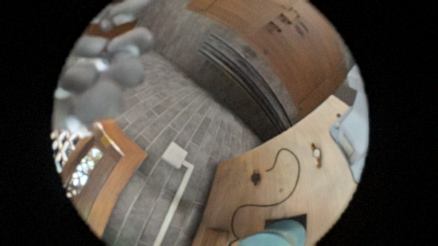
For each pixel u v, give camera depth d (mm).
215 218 206
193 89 805
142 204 177
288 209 85
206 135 590
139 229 95
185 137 478
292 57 467
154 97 475
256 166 263
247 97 929
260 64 666
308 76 487
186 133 497
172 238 134
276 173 184
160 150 353
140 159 258
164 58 826
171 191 281
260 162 261
